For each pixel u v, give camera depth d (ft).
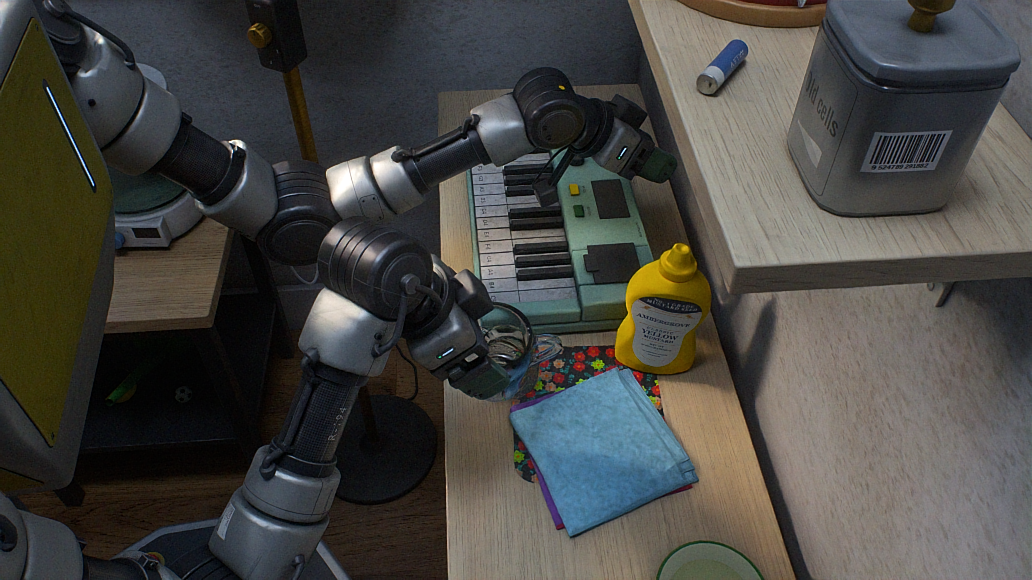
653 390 3.255
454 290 2.344
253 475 2.156
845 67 1.298
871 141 1.312
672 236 3.865
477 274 3.539
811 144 1.440
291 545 2.130
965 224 1.421
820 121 1.399
